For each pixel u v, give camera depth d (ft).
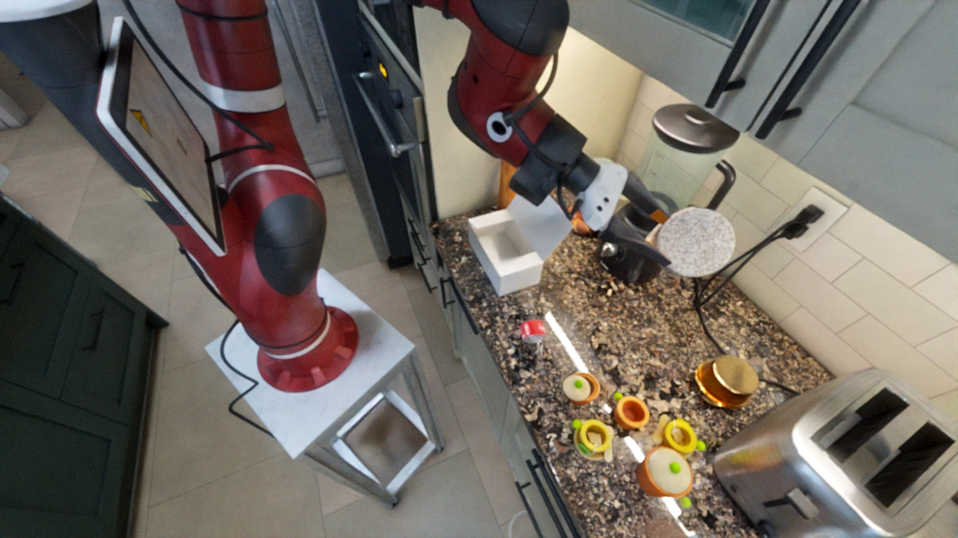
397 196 5.550
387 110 3.643
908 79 1.007
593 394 2.171
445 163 2.876
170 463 4.742
